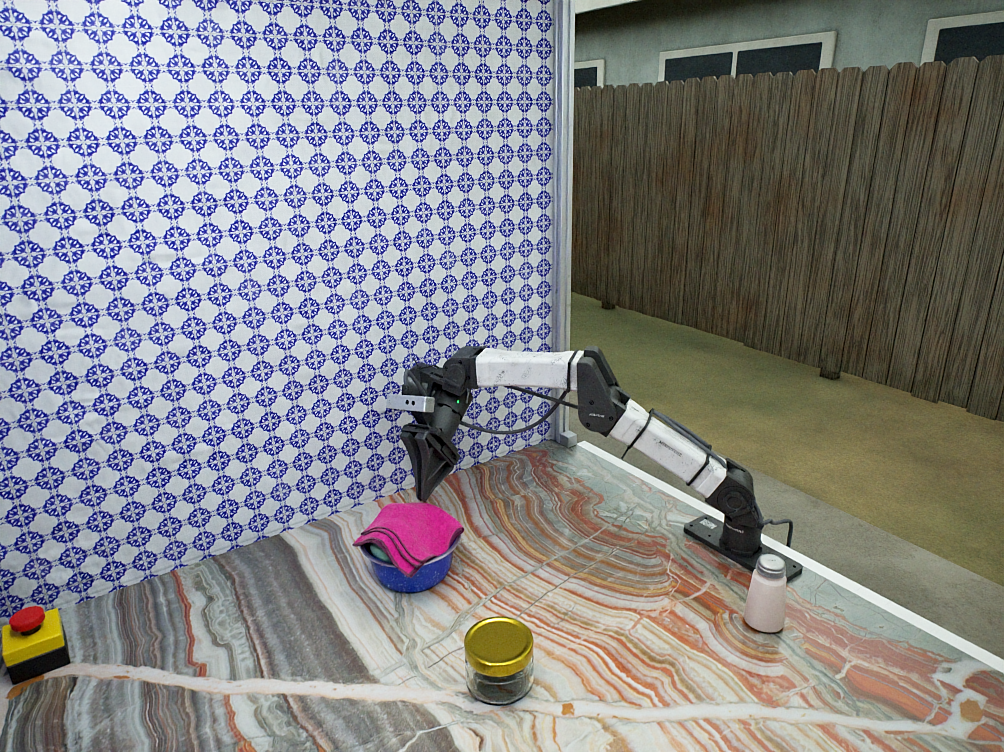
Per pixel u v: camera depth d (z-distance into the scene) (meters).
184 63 0.963
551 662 0.945
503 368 1.166
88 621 1.043
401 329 1.286
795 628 0.997
